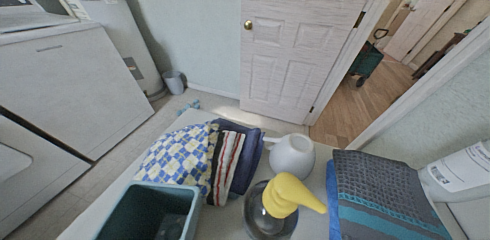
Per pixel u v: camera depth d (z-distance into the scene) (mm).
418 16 3075
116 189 233
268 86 1400
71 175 1015
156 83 1779
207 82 1891
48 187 918
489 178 169
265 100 1536
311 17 925
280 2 923
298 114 1518
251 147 268
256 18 1032
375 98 2138
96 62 998
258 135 293
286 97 1418
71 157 989
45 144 856
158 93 1846
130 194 158
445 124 291
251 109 1690
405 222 176
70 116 943
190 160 221
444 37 2610
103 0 1121
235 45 1423
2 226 783
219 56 1565
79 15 1122
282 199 107
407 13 3500
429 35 2823
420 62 2950
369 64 2088
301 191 93
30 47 732
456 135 269
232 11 1224
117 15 1223
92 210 211
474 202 215
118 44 1320
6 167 732
